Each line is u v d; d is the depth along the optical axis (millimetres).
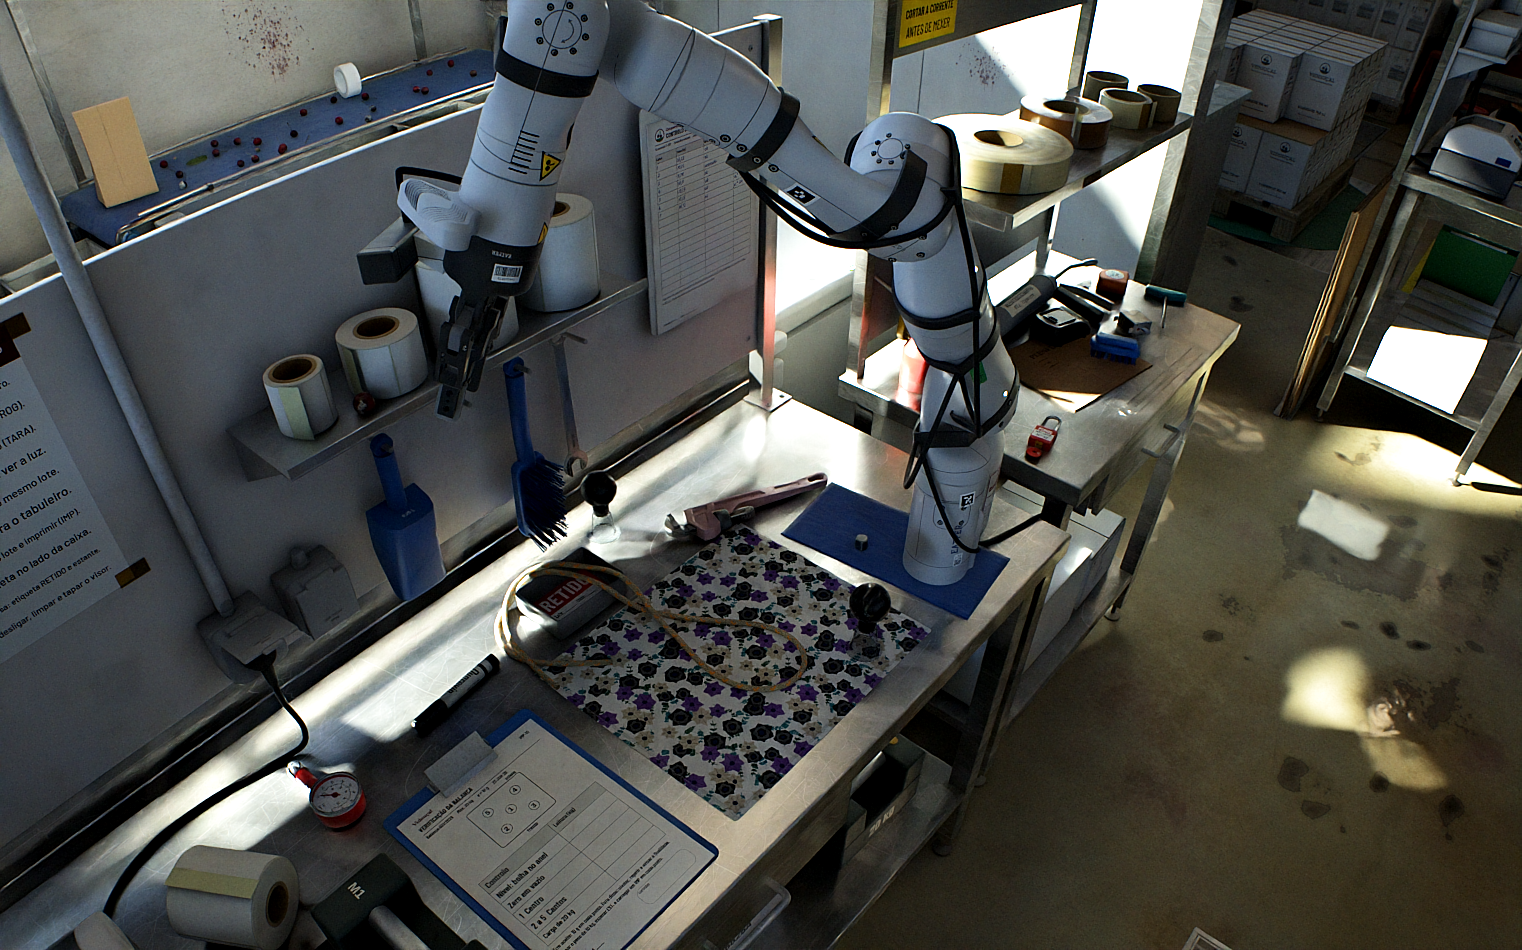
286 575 1090
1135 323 1822
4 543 824
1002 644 1585
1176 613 2542
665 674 1261
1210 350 1817
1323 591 2601
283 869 997
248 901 937
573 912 1034
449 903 1045
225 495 994
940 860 2059
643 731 1200
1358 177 4887
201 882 943
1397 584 2623
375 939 940
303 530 1098
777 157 715
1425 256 4196
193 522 959
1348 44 4115
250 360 938
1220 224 4296
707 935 1113
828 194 740
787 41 3233
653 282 1301
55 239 715
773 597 1352
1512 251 2995
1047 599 2021
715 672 1252
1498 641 2469
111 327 809
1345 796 2139
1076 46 1747
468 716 1218
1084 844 2077
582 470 1506
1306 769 2194
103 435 854
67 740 977
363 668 1273
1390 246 2680
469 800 1129
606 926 1023
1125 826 2104
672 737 1193
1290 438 3100
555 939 1013
